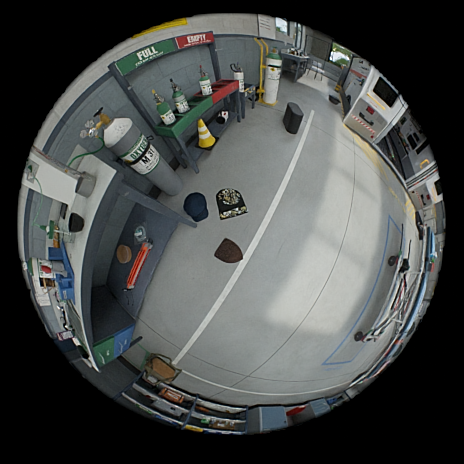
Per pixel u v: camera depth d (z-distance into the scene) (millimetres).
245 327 951
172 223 885
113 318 586
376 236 954
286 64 1399
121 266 863
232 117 1186
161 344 945
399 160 1044
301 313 928
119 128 377
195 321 992
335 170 1138
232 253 1069
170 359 878
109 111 328
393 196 987
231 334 945
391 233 913
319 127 1268
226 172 1217
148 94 468
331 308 894
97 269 745
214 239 1115
